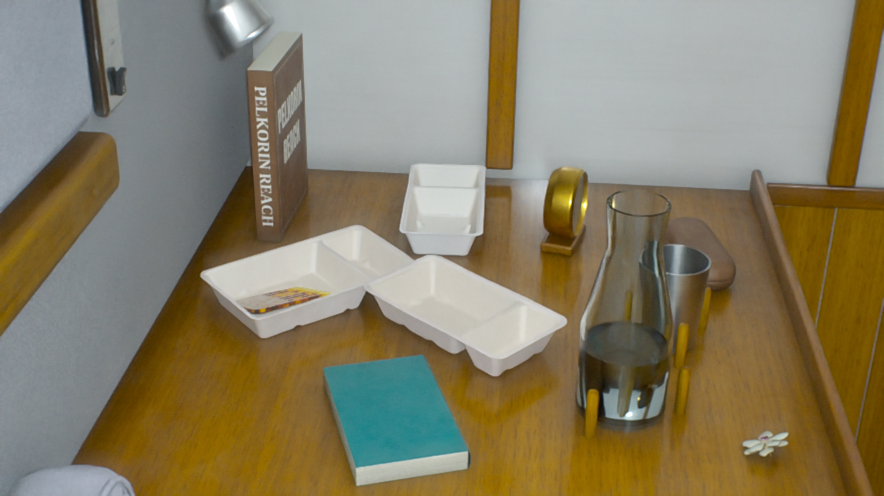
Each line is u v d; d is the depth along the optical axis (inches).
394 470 46.18
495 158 70.25
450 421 48.35
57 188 37.30
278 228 63.45
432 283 58.83
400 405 49.28
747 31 66.50
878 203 69.97
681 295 52.98
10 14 33.45
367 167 72.07
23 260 34.35
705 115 68.83
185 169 57.32
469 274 57.51
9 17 33.40
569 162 70.81
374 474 46.02
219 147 63.21
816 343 53.22
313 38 68.82
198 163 59.46
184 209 57.50
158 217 53.60
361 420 48.32
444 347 54.31
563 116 69.59
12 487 39.56
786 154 69.45
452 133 70.64
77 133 41.11
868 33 65.19
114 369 48.93
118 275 48.82
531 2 66.82
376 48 68.76
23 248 34.40
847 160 68.46
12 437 39.51
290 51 62.91
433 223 65.99
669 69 67.83
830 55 66.69
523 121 69.94
